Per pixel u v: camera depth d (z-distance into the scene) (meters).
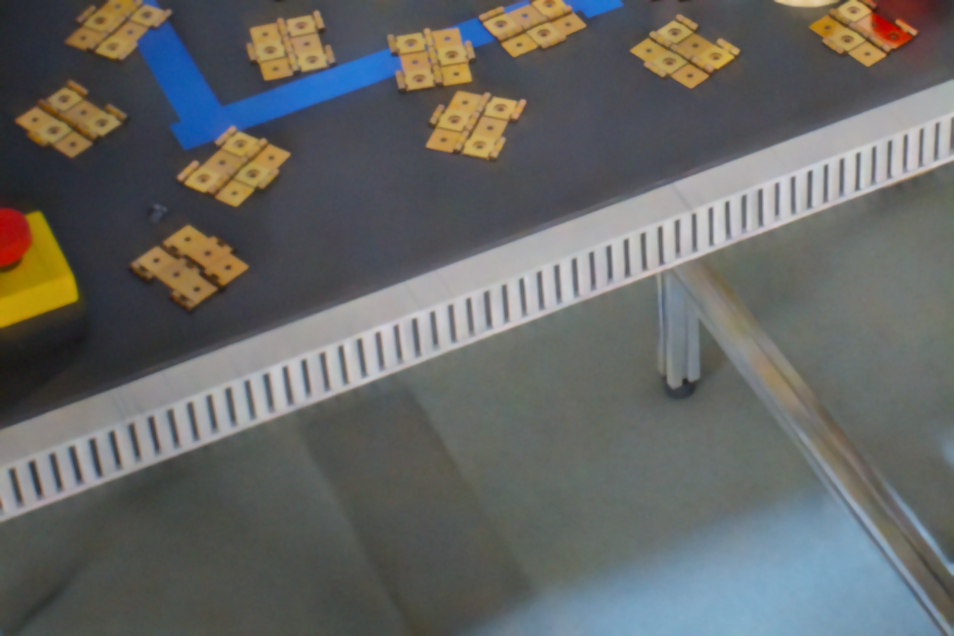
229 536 2.768
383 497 2.804
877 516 2.487
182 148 1.873
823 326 2.979
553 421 2.880
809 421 2.590
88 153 1.871
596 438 2.860
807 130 1.875
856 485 2.517
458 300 1.760
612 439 2.858
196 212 1.822
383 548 2.751
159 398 1.696
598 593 2.701
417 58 1.939
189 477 2.831
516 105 1.897
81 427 1.678
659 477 2.816
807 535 2.752
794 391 2.616
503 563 2.733
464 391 2.916
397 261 1.781
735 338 2.666
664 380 2.897
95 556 2.752
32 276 1.700
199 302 1.749
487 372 2.937
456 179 1.842
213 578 2.726
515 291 1.782
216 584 2.720
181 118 1.896
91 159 1.866
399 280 1.770
